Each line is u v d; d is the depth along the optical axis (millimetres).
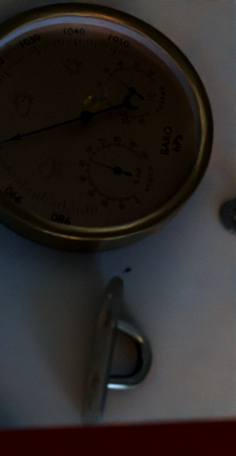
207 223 390
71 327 348
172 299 366
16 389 330
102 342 339
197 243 384
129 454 64
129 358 347
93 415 320
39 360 338
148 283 367
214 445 65
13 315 345
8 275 354
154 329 357
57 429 70
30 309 348
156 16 451
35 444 67
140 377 338
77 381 337
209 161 409
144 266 371
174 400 342
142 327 356
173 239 382
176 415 339
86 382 338
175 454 64
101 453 65
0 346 337
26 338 341
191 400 344
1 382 330
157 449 65
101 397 320
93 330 350
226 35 456
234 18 464
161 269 372
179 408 341
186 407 342
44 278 357
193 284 372
